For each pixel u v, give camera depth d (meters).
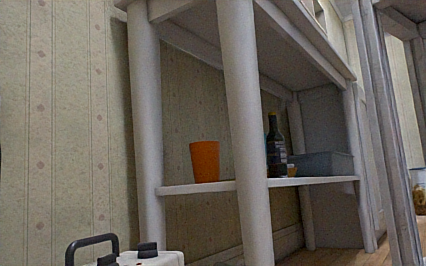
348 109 1.451
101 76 0.737
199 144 0.742
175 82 0.961
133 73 0.748
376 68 0.634
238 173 0.575
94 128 0.700
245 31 0.599
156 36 0.777
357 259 1.263
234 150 0.583
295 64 1.246
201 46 0.969
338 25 3.487
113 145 0.735
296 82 1.469
